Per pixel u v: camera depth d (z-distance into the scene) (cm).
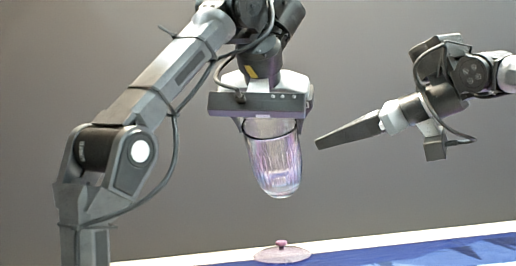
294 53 219.8
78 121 213.4
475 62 135.4
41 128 212.2
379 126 144.6
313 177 224.7
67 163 111.5
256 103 131.3
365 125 145.0
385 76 224.4
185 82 117.8
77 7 209.9
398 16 222.9
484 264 200.2
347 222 227.7
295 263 209.1
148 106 113.2
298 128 146.3
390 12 222.4
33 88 210.7
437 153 140.2
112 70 213.1
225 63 135.1
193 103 217.3
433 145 140.1
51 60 210.5
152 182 218.2
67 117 212.9
